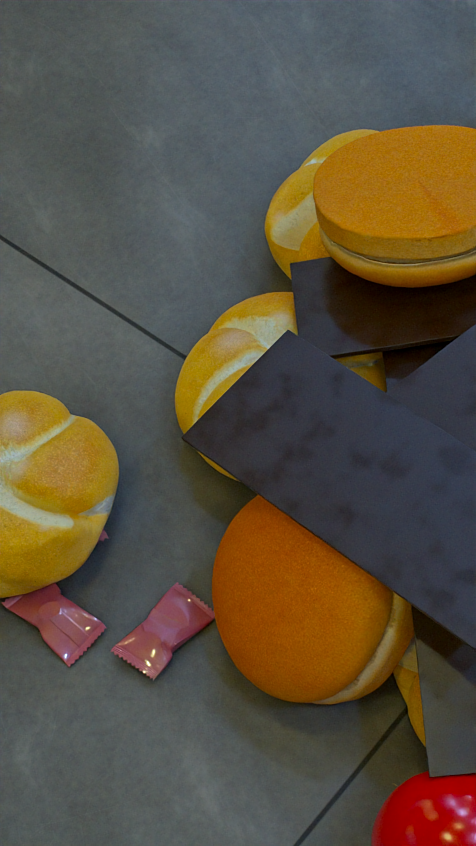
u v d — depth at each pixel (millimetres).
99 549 841
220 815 770
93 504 809
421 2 976
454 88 943
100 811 778
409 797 700
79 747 794
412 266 779
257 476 749
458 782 698
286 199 873
